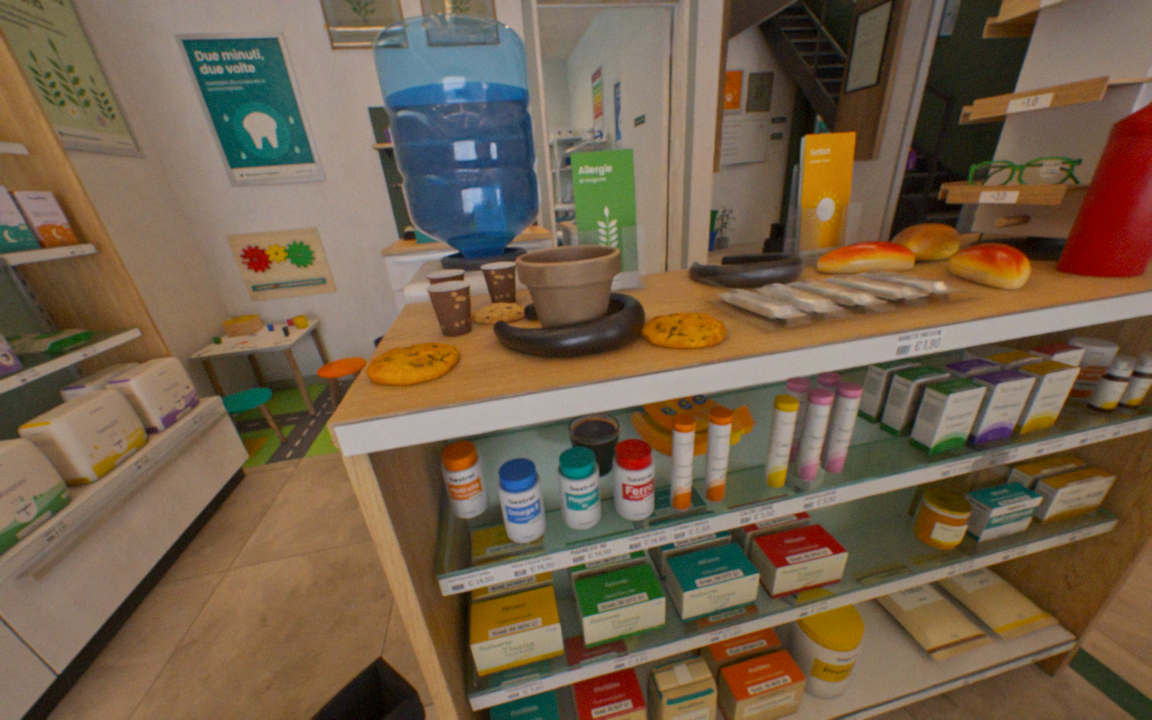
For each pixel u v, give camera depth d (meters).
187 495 1.491
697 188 2.861
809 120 6.266
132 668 1.118
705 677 0.717
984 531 0.746
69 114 1.733
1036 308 0.455
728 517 0.580
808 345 0.410
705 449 0.628
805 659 0.795
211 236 2.387
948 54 4.221
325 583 1.322
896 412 0.692
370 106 2.302
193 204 2.310
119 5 1.953
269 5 2.059
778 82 6.116
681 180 2.807
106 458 1.244
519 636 0.597
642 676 0.874
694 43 2.500
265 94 2.186
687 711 0.706
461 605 0.680
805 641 0.782
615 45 3.771
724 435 0.547
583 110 5.089
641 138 3.193
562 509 0.573
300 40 2.134
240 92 2.162
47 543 1.031
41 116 1.298
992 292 0.517
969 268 0.558
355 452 0.347
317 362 2.790
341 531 1.528
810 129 6.274
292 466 1.944
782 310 0.466
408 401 0.365
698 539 0.723
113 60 2.005
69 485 1.195
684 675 0.720
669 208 3.021
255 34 2.081
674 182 2.884
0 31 1.216
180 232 2.269
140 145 2.072
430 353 0.427
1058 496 0.753
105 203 1.839
